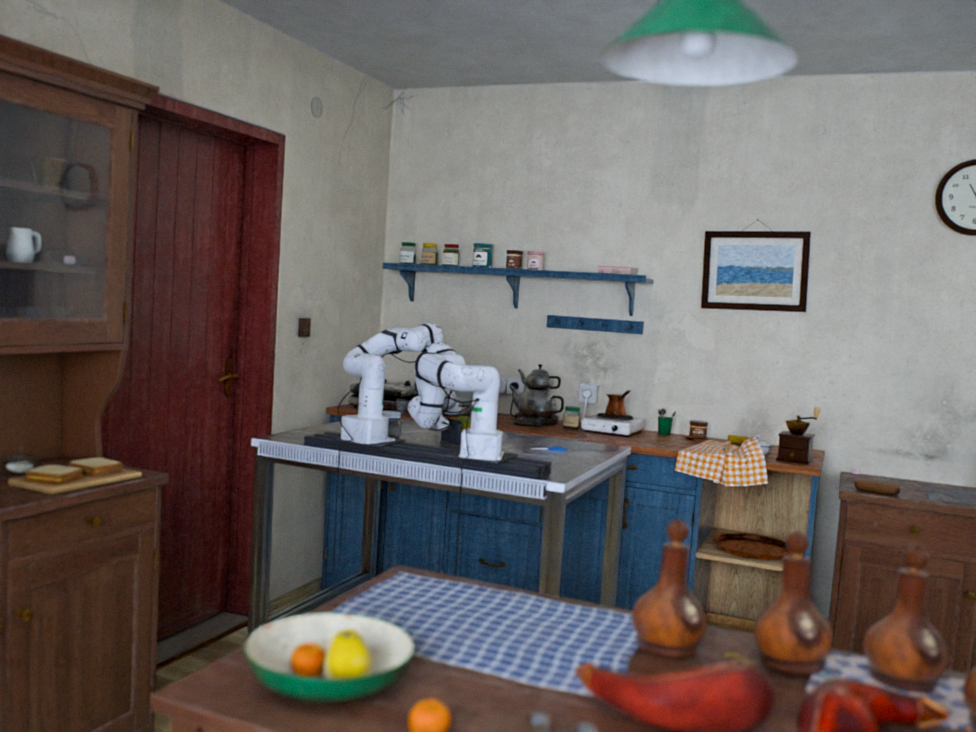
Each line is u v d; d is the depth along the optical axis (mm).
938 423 3528
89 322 2440
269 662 1515
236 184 3615
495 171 4233
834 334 3670
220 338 3608
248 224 3660
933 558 3137
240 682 1481
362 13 3239
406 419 3715
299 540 3989
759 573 3811
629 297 3947
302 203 3790
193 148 3363
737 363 3831
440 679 1546
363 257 4297
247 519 3735
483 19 3225
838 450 3682
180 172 3311
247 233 3664
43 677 2215
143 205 3153
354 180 4159
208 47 3164
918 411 3556
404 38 3526
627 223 3992
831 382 3683
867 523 3220
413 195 4410
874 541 3213
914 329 3549
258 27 3412
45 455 2633
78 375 2640
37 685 2203
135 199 3115
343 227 4106
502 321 4251
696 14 1325
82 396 2637
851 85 3602
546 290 4157
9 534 2087
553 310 4148
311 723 1357
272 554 3803
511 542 3749
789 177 3713
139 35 2859
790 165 3709
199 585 3615
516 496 2656
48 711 2238
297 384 3872
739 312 3819
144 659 2546
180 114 3065
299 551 3997
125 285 2552
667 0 1387
